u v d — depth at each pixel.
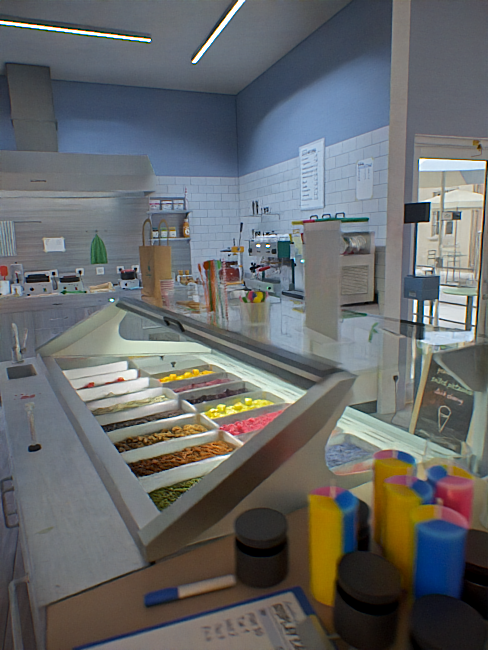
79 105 5.231
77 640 0.623
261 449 0.842
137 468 1.279
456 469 0.739
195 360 2.474
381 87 3.361
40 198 5.235
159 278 2.152
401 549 0.683
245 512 0.757
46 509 0.930
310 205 4.433
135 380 1.993
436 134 3.489
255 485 0.848
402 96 3.324
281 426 0.868
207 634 0.621
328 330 1.211
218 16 3.754
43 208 5.264
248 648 0.598
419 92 3.372
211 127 5.820
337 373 0.958
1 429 3.696
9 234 5.117
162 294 1.975
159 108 5.553
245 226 6.014
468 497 0.698
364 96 3.547
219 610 0.662
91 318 2.222
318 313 1.263
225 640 0.611
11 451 1.196
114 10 3.602
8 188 4.433
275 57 4.662
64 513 0.914
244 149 5.791
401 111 3.342
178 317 1.623
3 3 3.444
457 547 0.587
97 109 5.306
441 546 0.586
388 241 3.491
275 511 0.757
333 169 4.030
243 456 0.841
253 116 5.446
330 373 0.956
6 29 3.865
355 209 3.796
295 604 0.666
